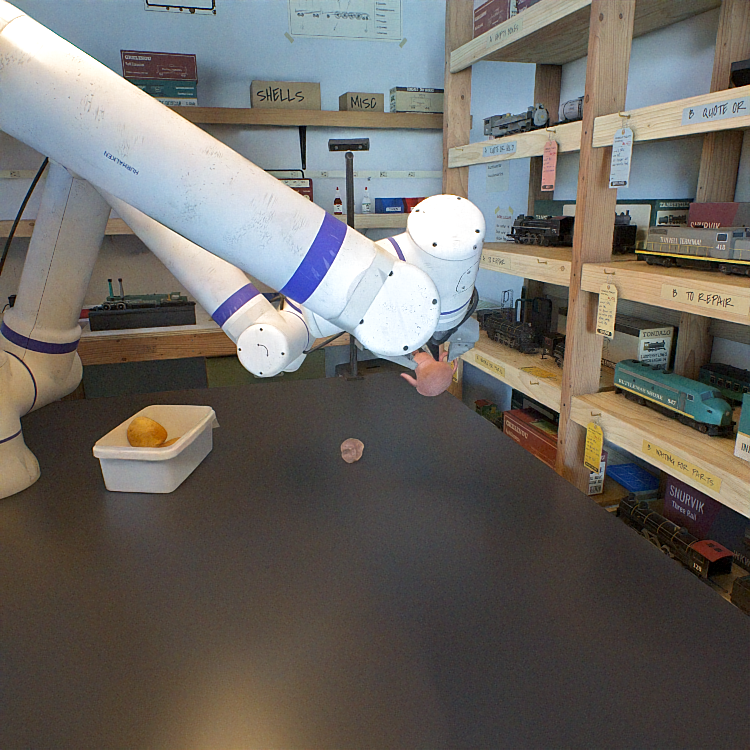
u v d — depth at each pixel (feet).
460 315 2.889
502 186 8.816
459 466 4.438
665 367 5.730
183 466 4.212
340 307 2.039
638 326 5.670
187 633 2.744
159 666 2.549
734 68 3.971
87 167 1.788
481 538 3.487
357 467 4.443
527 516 3.723
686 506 5.165
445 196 2.523
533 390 5.743
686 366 5.444
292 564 3.258
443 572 3.171
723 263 4.108
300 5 9.129
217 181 1.833
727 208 4.526
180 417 4.809
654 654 2.582
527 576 3.129
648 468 6.429
